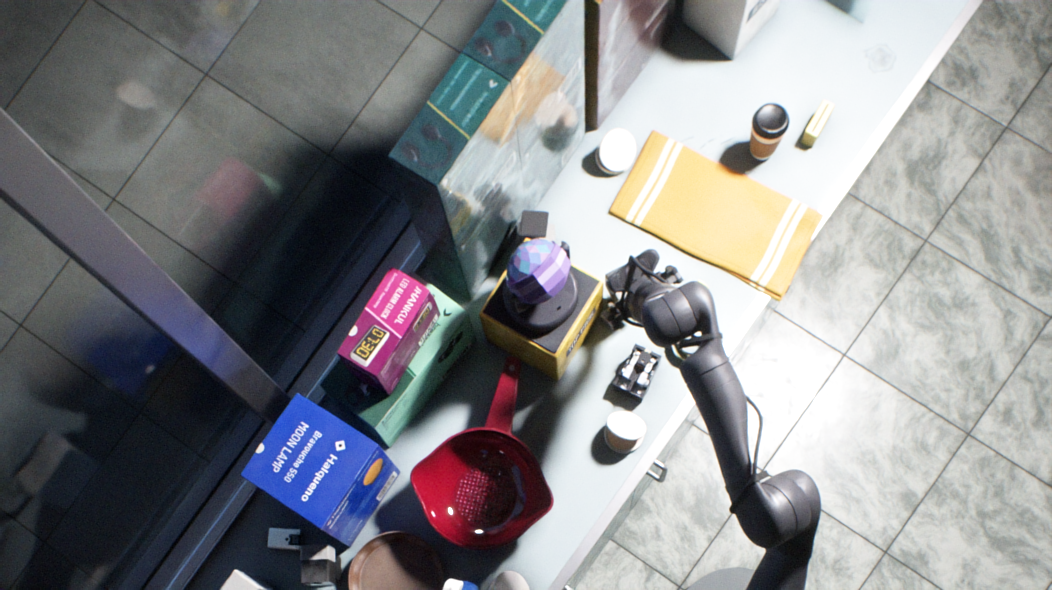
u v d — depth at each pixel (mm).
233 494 1928
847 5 1913
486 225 1757
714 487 2394
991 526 2327
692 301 1427
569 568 1853
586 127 1936
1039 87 2419
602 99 1852
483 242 1794
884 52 1897
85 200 1134
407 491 1896
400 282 1677
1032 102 2417
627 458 1864
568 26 1556
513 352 1876
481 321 1808
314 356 1972
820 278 2421
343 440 1700
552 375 1869
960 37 2449
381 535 1864
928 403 2368
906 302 2397
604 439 1872
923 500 2347
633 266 1578
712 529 2385
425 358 1774
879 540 2347
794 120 1900
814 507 1452
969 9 1890
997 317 2374
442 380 1901
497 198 1726
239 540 1917
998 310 2375
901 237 2413
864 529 2353
